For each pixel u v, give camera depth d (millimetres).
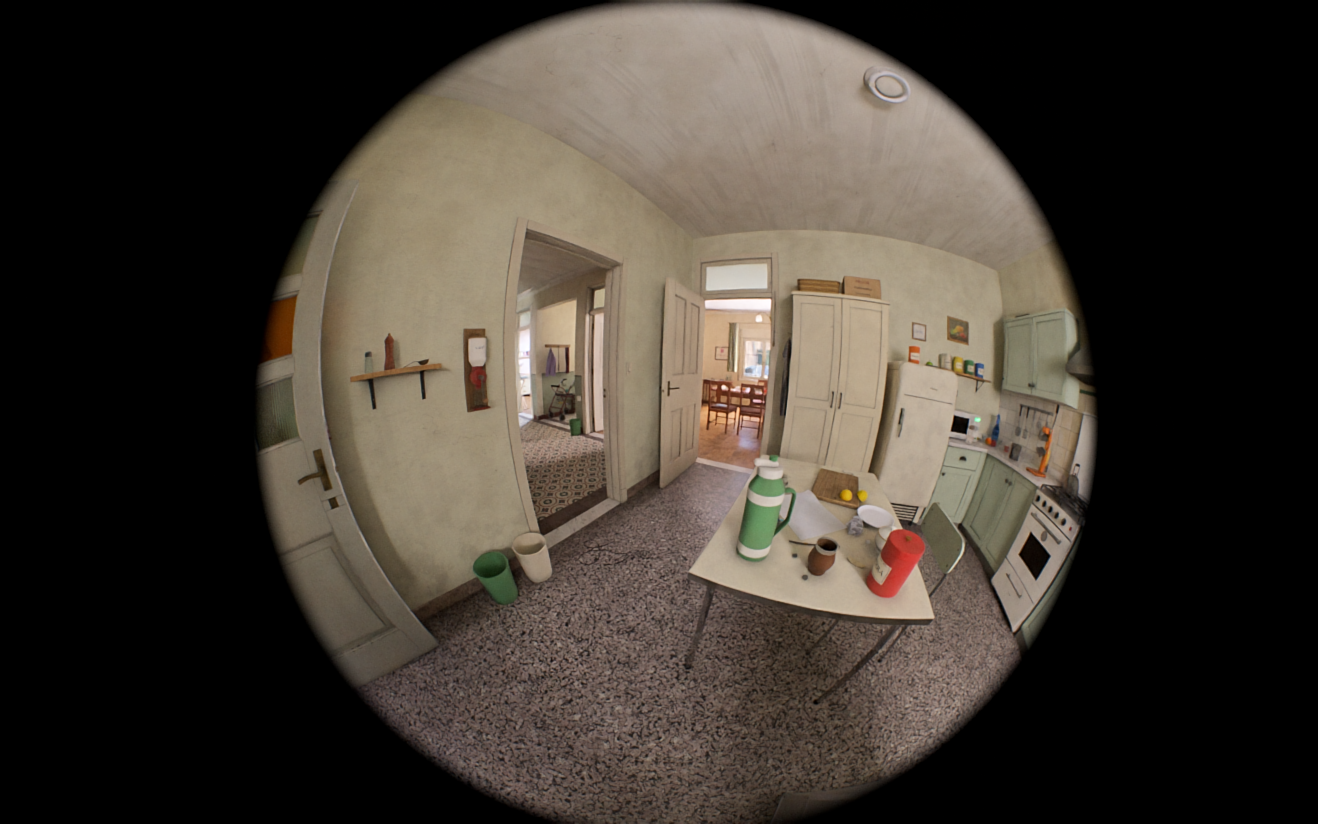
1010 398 935
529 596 1043
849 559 540
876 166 720
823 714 394
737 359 7038
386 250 375
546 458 3032
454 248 676
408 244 461
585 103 553
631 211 1636
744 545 599
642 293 2011
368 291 372
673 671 737
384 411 561
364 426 472
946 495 1309
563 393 4977
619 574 1347
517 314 4968
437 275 654
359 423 448
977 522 956
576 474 2672
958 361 1341
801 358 1987
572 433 4045
